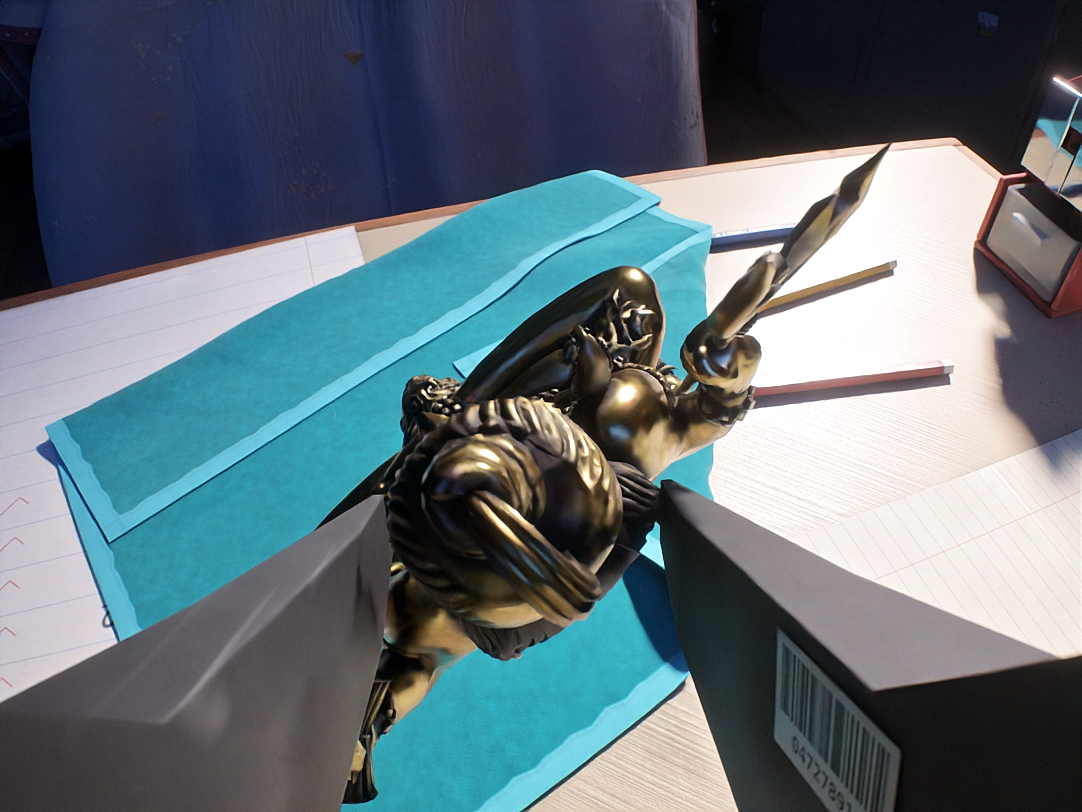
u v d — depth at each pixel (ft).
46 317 1.189
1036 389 1.050
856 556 0.863
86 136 1.532
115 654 0.198
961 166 1.502
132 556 0.867
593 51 1.916
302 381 1.063
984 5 4.020
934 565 0.850
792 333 1.135
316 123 1.838
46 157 1.546
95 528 0.894
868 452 0.974
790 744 0.211
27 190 6.375
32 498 0.928
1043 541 0.865
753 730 0.241
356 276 1.215
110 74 1.522
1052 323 1.153
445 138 1.844
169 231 1.777
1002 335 1.132
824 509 0.914
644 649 0.788
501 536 0.182
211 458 0.968
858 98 5.429
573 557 0.233
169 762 0.166
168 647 0.203
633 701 0.749
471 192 1.944
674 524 0.315
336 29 1.802
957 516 0.897
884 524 0.892
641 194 1.391
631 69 1.927
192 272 1.263
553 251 1.238
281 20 1.665
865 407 1.029
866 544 0.874
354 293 1.193
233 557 0.869
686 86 2.017
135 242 1.691
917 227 1.337
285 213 1.820
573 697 0.753
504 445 0.225
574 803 0.684
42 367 1.104
